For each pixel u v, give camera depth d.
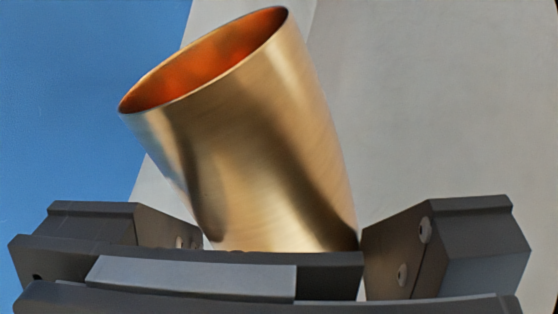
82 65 0.201
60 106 0.201
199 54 0.174
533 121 0.161
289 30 0.105
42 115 0.198
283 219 0.118
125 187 0.224
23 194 0.202
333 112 0.421
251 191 0.118
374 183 0.341
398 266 0.075
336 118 0.415
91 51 0.202
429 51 0.306
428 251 0.056
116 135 0.216
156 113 0.123
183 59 0.177
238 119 0.110
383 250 0.092
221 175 0.121
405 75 0.332
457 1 0.277
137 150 0.223
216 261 0.070
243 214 0.124
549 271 0.110
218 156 0.118
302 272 0.060
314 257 0.060
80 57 0.200
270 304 0.055
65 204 0.112
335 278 0.056
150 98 0.176
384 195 0.325
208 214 0.136
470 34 0.252
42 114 0.198
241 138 0.112
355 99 0.395
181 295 0.067
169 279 0.070
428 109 0.296
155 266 0.075
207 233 0.148
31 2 0.186
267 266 0.063
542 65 0.149
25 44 0.189
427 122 0.295
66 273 0.092
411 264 0.065
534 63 0.161
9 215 0.202
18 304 0.080
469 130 0.242
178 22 0.219
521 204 0.164
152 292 0.070
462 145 0.247
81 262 0.088
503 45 0.205
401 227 0.076
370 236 0.111
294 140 0.109
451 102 0.268
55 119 0.201
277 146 0.110
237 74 0.105
